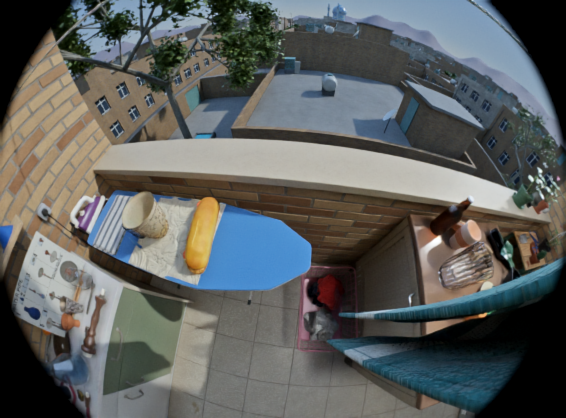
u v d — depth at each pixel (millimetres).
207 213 615
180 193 810
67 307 323
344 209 727
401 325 545
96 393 209
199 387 817
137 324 602
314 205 734
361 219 775
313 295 1167
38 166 345
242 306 1217
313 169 626
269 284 539
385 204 656
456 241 515
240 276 554
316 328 993
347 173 615
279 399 800
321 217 811
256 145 709
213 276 551
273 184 631
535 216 450
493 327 76
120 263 955
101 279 506
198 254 532
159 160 686
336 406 739
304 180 597
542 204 405
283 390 844
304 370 933
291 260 585
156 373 631
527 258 476
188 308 1182
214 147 712
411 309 77
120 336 476
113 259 892
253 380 889
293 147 697
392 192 568
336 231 910
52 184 443
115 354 412
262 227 657
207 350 1003
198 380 851
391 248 788
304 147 697
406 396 311
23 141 234
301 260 584
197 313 1165
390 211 690
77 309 374
